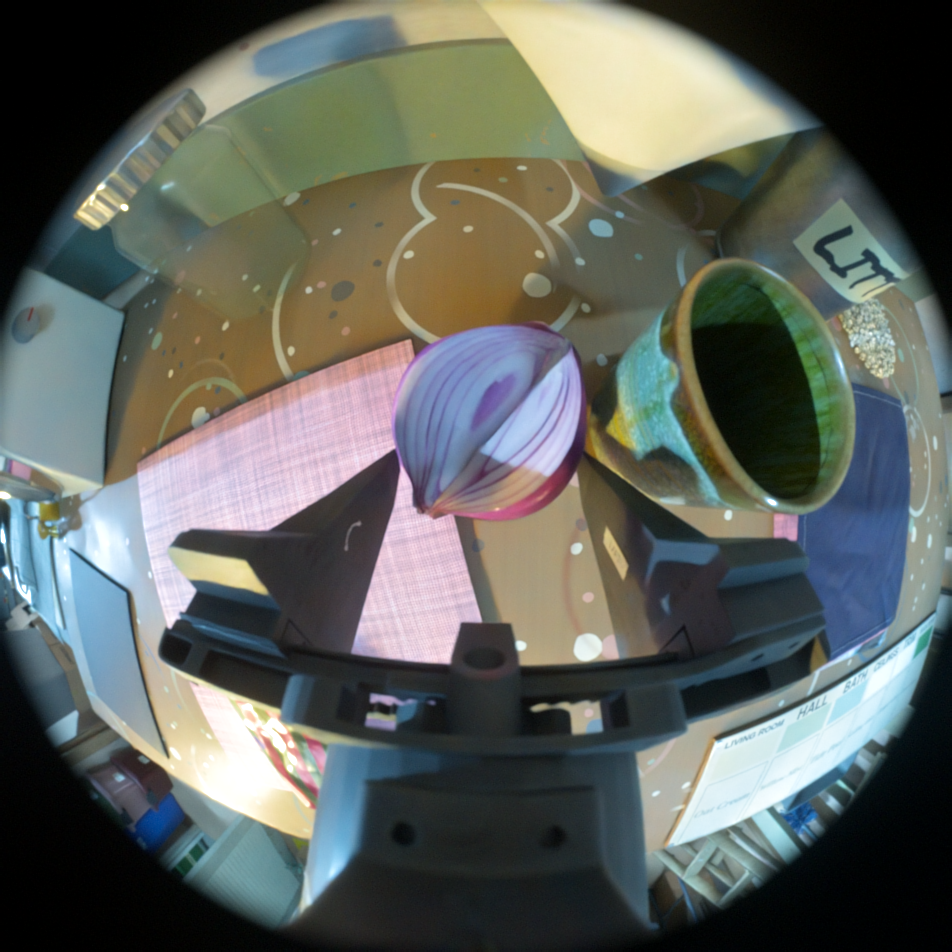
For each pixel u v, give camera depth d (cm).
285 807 15.5
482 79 9.7
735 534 14.5
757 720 13.6
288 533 7.2
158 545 16.5
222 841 59.8
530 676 6.0
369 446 15.6
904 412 13.1
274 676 5.9
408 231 16.3
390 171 16.7
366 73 8.6
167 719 16.5
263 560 5.6
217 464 16.2
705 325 9.7
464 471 11.5
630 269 15.4
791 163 6.2
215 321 17.1
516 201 16.0
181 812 99.6
